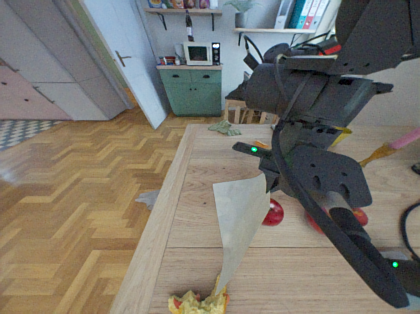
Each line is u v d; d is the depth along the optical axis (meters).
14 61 1.391
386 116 0.867
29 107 1.870
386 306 0.219
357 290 0.233
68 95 1.712
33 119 2.105
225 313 0.212
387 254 0.263
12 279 0.696
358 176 0.081
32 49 1.306
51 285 0.680
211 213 0.337
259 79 0.130
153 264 0.258
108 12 1.097
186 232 0.302
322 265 0.259
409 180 0.428
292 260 0.265
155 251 0.274
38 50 1.313
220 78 1.705
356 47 0.075
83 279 0.699
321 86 0.105
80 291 0.665
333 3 1.331
